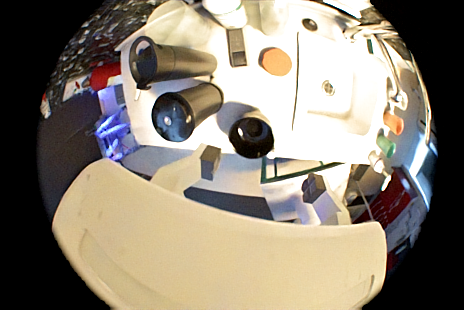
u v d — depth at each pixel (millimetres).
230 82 337
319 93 414
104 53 212
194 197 2262
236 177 1751
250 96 350
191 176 75
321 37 192
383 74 155
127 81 368
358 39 121
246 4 184
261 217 2231
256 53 277
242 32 231
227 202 2127
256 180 1715
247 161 1570
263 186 574
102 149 958
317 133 353
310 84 405
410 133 589
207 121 419
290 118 361
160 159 1890
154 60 122
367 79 240
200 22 177
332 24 153
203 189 2054
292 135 389
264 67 282
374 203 1352
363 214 1603
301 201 547
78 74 169
